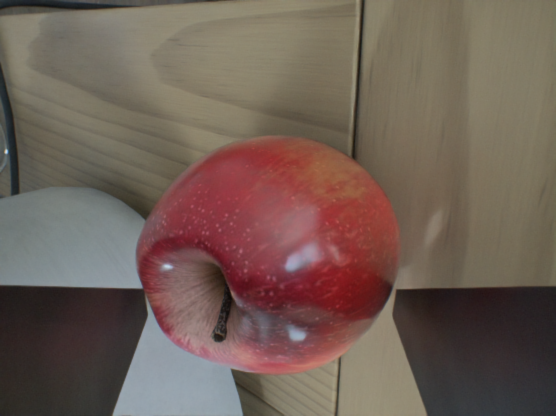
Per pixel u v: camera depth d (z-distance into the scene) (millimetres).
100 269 204
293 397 218
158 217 124
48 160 344
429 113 139
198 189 121
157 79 228
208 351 130
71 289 92
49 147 337
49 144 336
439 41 132
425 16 133
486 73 126
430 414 114
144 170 257
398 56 141
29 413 76
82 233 216
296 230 111
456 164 138
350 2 148
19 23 319
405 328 135
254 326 114
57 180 342
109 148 277
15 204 236
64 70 292
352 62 153
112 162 279
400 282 161
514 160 127
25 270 190
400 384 173
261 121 187
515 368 74
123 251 215
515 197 129
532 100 120
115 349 119
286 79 173
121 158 271
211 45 196
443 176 141
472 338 90
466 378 93
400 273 160
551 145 120
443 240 147
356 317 120
